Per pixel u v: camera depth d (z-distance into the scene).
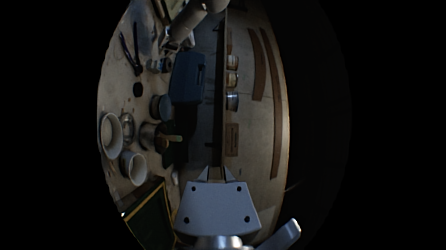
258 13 1.020
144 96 0.280
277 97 0.851
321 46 0.853
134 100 0.216
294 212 1.394
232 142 0.576
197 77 0.568
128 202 0.082
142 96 0.266
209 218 0.062
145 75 0.269
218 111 0.763
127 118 0.175
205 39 0.829
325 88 1.068
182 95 0.510
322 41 0.730
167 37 0.193
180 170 0.667
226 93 0.605
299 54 1.788
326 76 0.939
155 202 0.245
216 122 0.751
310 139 1.642
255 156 0.760
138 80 0.227
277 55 0.937
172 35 0.201
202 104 0.753
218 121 0.754
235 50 0.854
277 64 0.915
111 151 0.065
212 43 0.832
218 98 0.775
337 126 0.654
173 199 0.491
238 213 0.069
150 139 0.246
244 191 0.096
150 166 0.306
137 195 0.146
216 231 0.051
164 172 0.435
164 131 0.349
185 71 0.533
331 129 0.868
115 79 0.096
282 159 0.792
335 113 0.710
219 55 0.824
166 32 0.181
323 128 1.094
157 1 0.155
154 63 0.283
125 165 0.119
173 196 0.501
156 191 0.253
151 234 0.116
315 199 0.821
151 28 0.224
